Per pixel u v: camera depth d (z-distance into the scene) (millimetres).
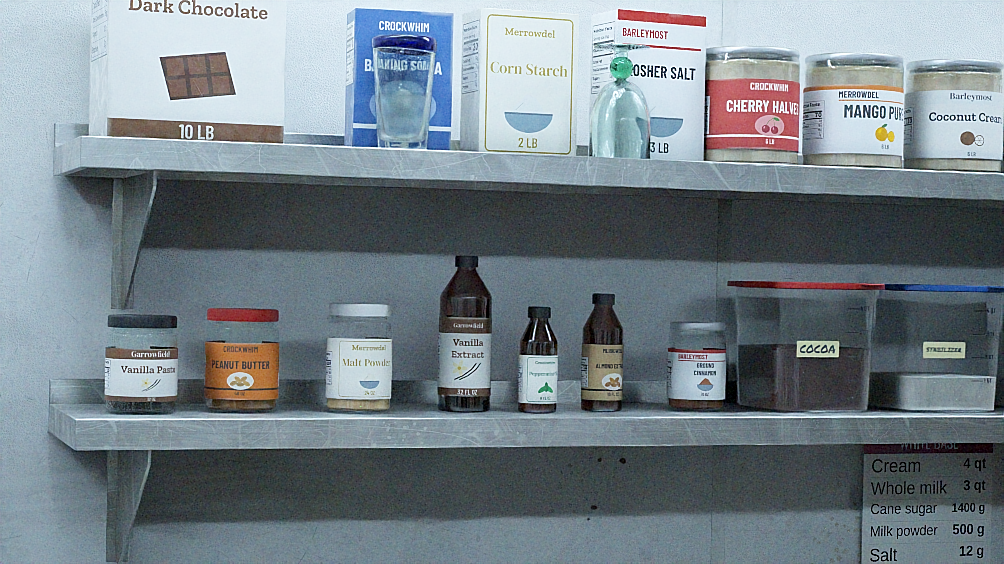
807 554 3254
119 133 2664
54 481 2869
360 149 2688
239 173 2924
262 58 2735
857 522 3282
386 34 2819
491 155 2747
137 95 2672
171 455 2922
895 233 3298
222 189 2941
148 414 2680
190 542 2932
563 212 3111
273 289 2967
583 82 3119
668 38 2950
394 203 3024
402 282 3030
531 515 3101
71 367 2874
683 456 3182
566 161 2782
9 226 2844
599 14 2961
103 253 2887
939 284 3325
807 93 3060
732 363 3207
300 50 2975
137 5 2671
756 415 2908
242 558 2957
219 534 2946
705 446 3194
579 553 3127
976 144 3064
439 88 2837
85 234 2878
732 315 3206
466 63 2906
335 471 3001
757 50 2950
